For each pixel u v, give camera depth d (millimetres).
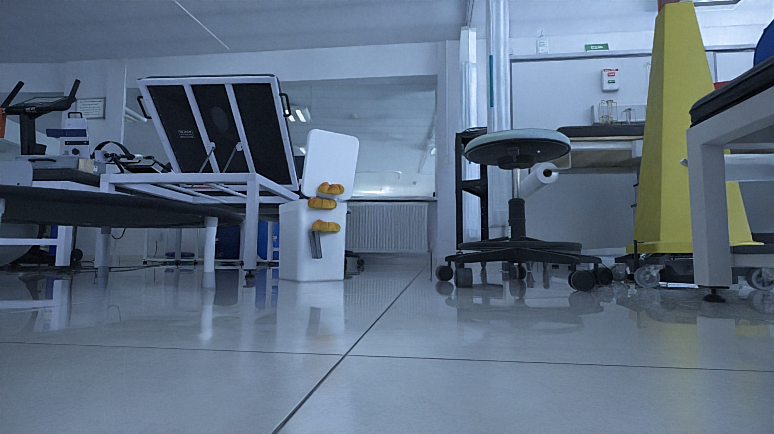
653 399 275
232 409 251
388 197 4485
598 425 231
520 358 383
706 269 893
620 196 2562
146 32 4364
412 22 4135
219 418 237
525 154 1398
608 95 2625
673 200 1370
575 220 2582
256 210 1715
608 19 4054
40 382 300
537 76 2690
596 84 2640
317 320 596
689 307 793
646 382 312
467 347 427
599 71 2645
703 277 903
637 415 247
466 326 556
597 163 2330
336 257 1531
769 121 756
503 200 2356
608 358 386
